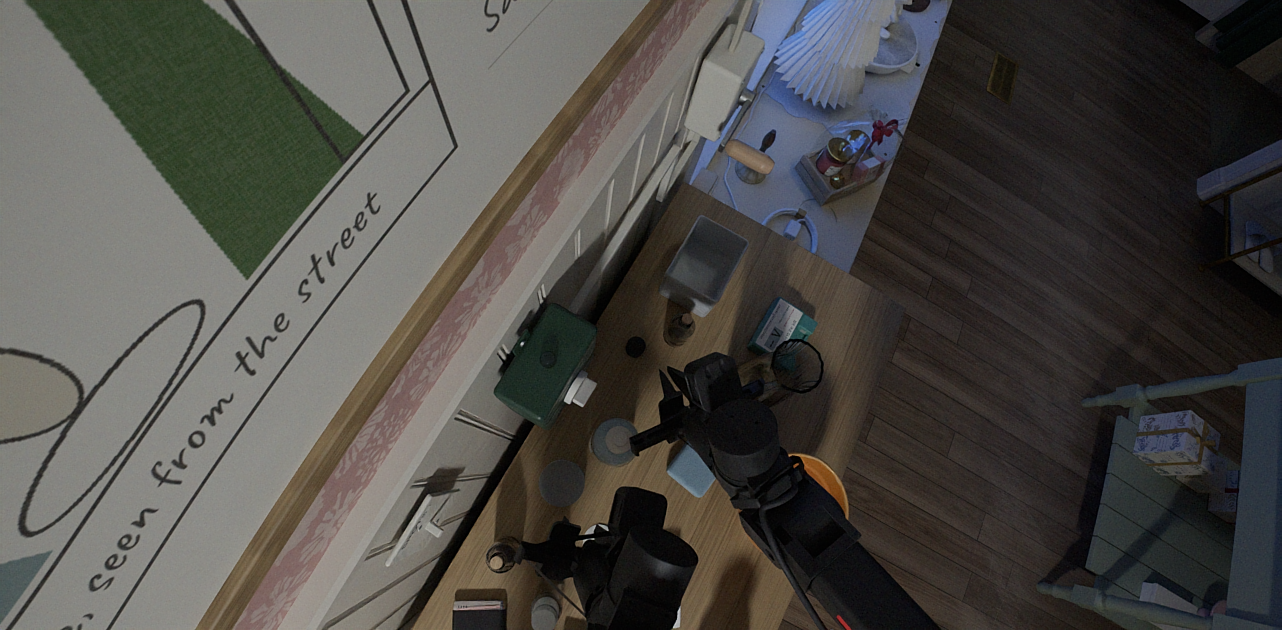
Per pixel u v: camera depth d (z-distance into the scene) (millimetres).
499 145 220
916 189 2017
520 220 325
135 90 76
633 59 358
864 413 794
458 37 153
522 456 722
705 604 689
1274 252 2001
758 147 1259
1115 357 1901
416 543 457
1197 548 1489
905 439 1700
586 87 268
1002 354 1840
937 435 1717
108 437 104
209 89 89
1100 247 2060
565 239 380
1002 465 1710
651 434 542
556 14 201
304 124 117
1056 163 2173
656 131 559
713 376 476
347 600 381
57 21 61
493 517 694
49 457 91
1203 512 1532
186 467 135
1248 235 2008
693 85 615
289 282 141
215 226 107
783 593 703
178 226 98
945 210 2004
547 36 205
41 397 85
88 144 73
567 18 212
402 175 166
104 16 66
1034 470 1718
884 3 1010
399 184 168
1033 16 2494
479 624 638
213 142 96
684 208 866
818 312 837
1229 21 2492
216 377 131
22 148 64
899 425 1713
